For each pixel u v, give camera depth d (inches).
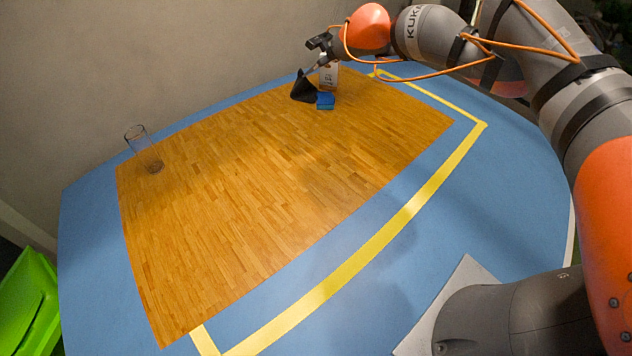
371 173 23.98
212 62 32.19
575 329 5.09
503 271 15.89
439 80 41.34
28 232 20.75
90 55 18.76
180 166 24.98
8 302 12.86
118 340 12.07
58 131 19.98
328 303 15.50
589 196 4.51
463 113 32.94
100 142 25.74
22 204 18.84
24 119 15.53
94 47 18.61
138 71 24.82
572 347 4.81
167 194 22.18
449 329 11.86
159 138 28.97
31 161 18.24
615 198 3.37
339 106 32.82
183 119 31.89
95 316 12.92
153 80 27.20
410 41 16.26
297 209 21.08
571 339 5.01
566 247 16.40
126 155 26.79
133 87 25.55
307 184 23.05
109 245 17.71
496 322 8.67
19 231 19.38
